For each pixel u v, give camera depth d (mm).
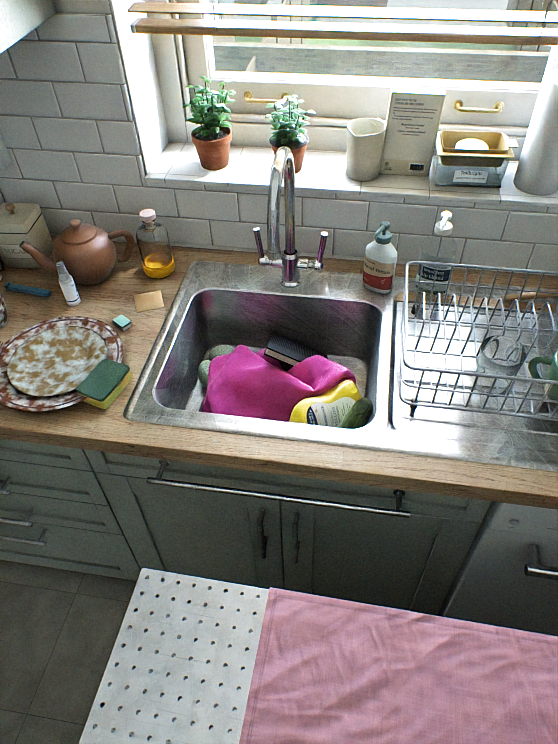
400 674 777
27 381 1110
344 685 770
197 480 1163
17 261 1380
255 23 1108
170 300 1298
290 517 1213
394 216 1294
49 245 1422
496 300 1273
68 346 1185
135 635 821
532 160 1186
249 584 1535
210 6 1104
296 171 1311
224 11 1084
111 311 1276
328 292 1301
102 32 1108
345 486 1104
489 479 960
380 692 763
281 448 1012
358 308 1295
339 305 1298
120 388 1102
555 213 1229
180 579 875
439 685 767
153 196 1359
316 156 1371
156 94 1330
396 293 1295
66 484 1285
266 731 735
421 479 963
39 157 1332
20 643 1665
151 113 1312
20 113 1259
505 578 1224
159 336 1211
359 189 1262
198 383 1351
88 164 1324
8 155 1334
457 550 1200
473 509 1076
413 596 1421
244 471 1124
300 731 734
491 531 1094
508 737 725
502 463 978
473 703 752
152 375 1137
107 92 1193
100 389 1075
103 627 1690
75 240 1263
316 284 1322
